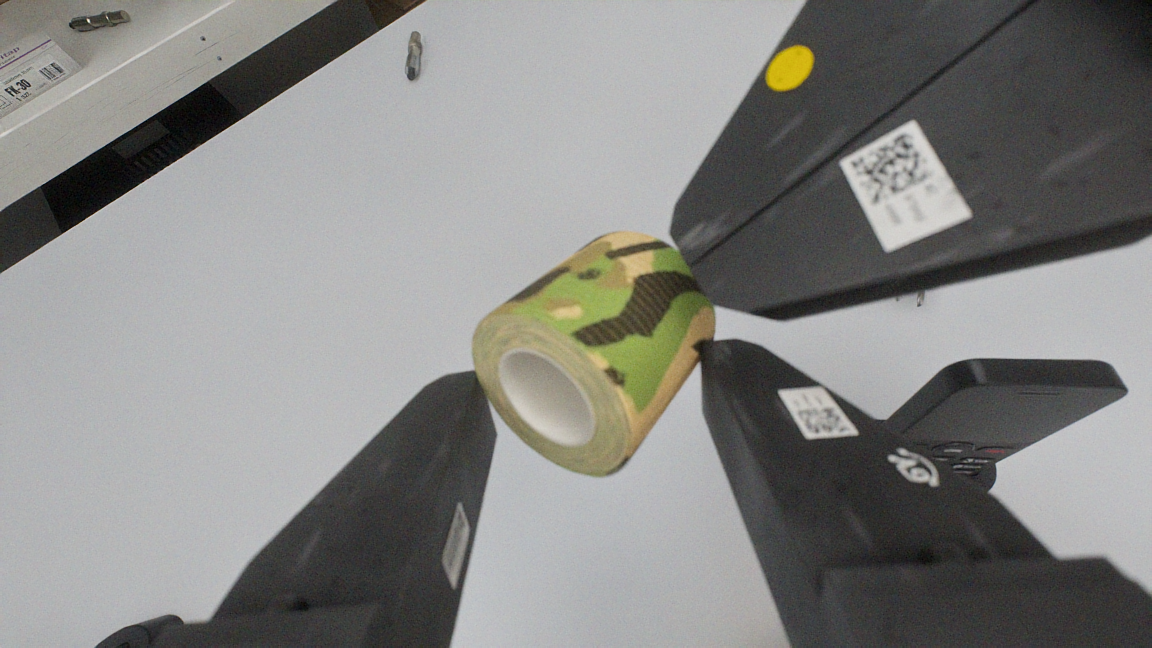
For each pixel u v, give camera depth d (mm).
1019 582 57
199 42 587
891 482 80
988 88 71
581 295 108
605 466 115
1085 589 55
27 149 534
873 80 82
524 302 108
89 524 332
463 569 102
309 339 380
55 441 369
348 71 556
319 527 91
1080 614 53
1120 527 246
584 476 297
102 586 309
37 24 639
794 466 86
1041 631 52
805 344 317
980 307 311
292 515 313
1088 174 63
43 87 542
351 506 95
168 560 311
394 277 397
